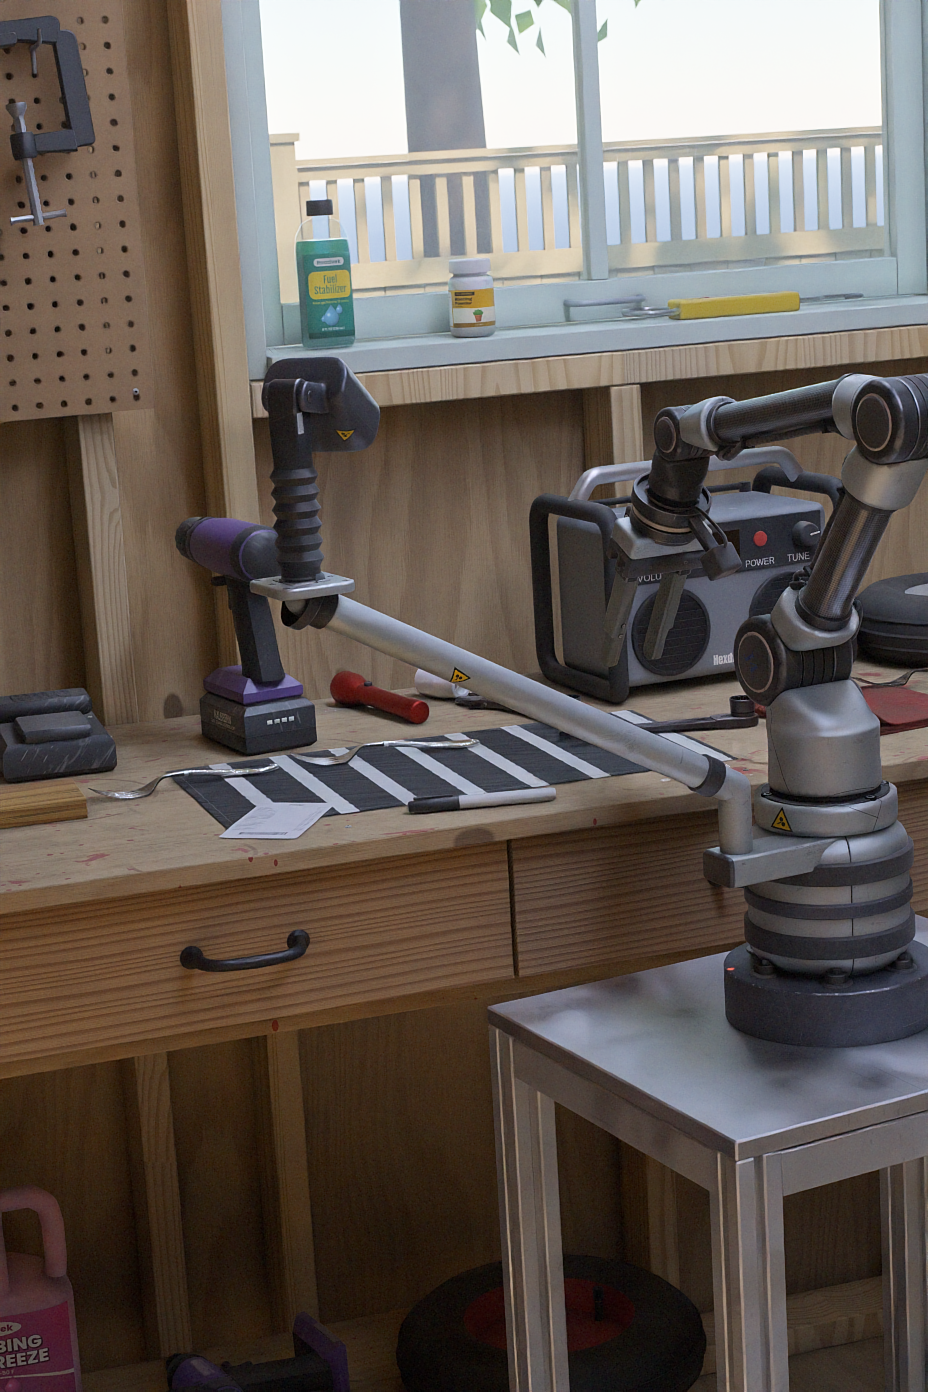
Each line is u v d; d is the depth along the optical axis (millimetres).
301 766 2525
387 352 2802
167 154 2773
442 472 2939
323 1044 3017
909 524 3146
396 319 2906
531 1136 2218
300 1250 2956
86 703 2645
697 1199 3218
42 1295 2664
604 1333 2774
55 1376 2677
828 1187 3278
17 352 2645
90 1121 2940
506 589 2990
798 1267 3285
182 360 2818
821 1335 3208
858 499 1967
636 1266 2847
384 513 2925
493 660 3000
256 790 2440
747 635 2110
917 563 3160
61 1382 2682
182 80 2717
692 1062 2051
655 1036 2115
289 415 1800
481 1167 3113
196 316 2788
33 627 2817
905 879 2095
